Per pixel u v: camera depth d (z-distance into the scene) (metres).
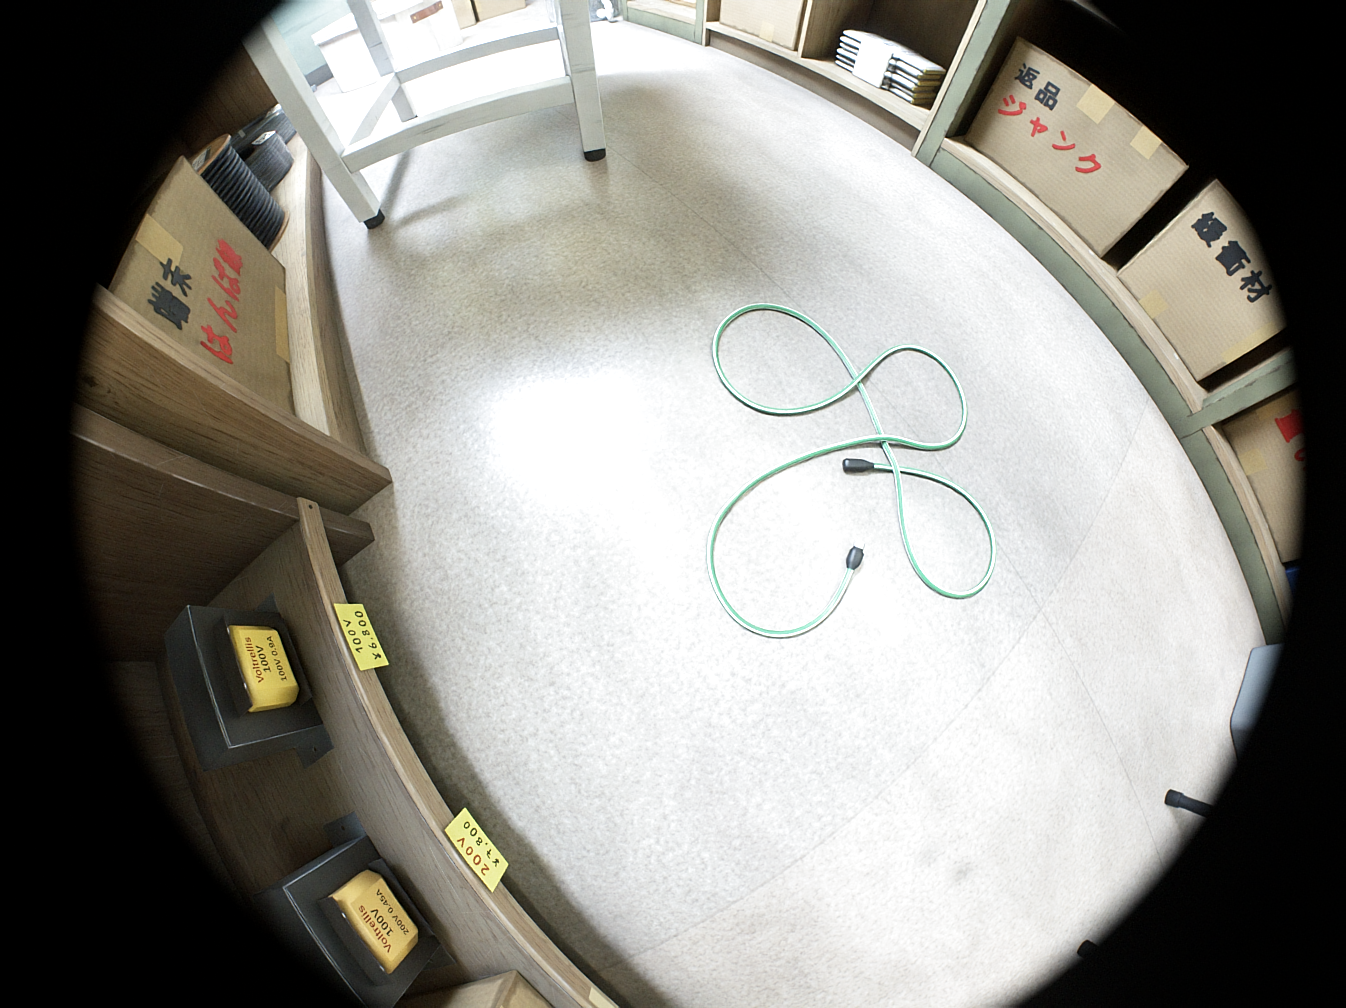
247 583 0.221
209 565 0.191
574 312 0.423
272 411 0.207
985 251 0.498
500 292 0.433
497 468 0.363
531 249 0.458
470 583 0.328
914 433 0.386
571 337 0.412
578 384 0.393
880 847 0.258
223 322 0.207
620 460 0.368
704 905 0.242
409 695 0.292
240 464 0.205
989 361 0.424
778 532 0.350
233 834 0.147
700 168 0.523
